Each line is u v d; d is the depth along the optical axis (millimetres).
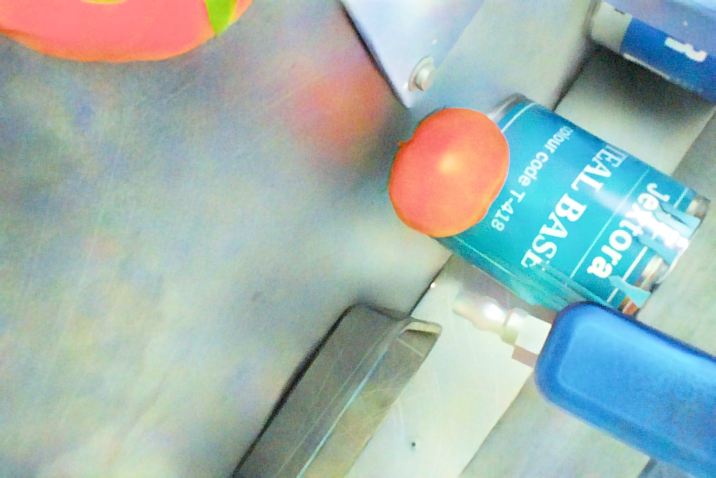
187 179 200
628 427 184
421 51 266
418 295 531
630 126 526
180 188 200
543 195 385
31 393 198
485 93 380
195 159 198
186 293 237
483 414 513
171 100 175
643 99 527
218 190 216
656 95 525
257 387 351
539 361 196
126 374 236
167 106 175
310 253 307
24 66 135
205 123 192
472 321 210
